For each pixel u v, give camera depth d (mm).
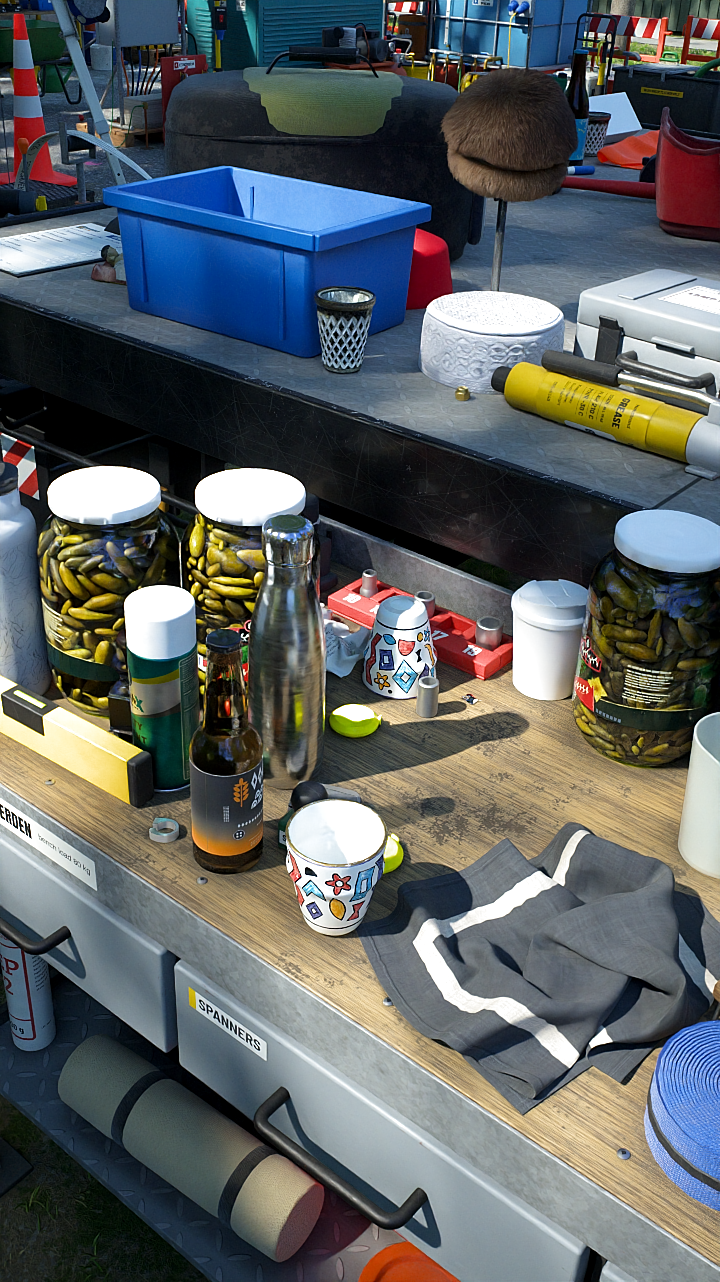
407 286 1770
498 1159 855
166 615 1036
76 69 5562
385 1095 915
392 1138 923
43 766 1155
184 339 1699
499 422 1474
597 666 1152
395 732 1225
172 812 1105
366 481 1463
